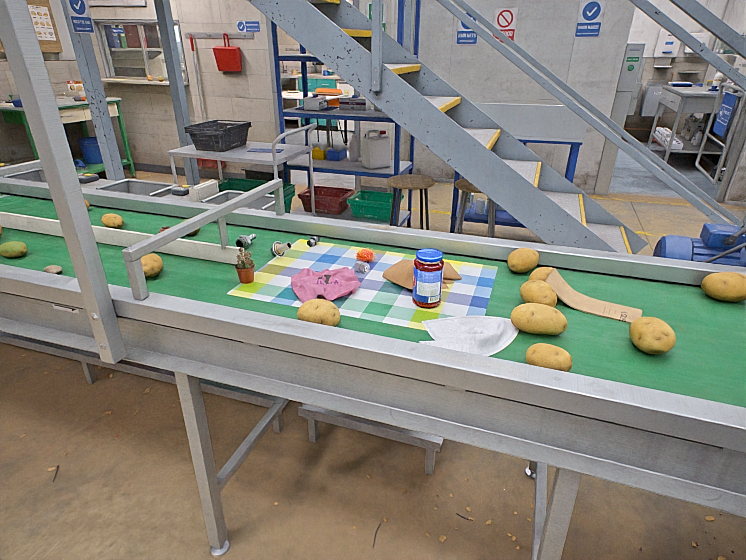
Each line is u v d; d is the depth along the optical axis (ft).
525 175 9.090
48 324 4.433
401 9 10.154
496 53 15.803
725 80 20.323
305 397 3.590
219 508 4.716
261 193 5.038
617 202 15.783
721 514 5.381
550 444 3.160
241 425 6.536
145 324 4.002
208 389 6.386
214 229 5.577
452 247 4.904
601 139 15.834
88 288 3.549
